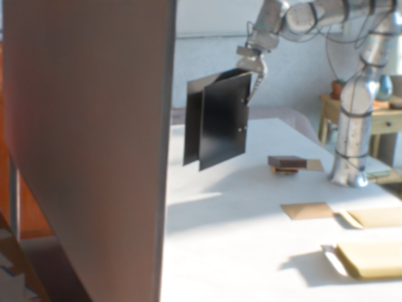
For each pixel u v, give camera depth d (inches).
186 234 113.14
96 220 93.07
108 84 84.73
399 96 200.77
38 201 121.79
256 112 186.30
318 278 104.14
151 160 74.75
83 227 98.52
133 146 79.06
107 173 87.65
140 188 78.19
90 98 91.23
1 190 160.28
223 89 117.64
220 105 118.09
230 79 118.35
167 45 69.63
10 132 136.26
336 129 204.52
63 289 134.89
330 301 99.17
